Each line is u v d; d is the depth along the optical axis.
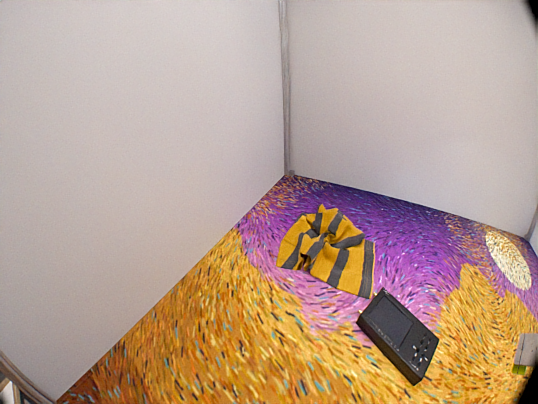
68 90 0.121
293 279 0.335
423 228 0.383
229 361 0.215
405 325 0.190
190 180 0.337
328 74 0.522
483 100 0.221
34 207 0.099
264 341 0.241
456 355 0.116
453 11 0.188
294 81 0.596
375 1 0.339
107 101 0.175
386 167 0.517
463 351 0.111
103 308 0.192
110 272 0.207
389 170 0.514
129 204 0.232
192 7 0.247
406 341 0.168
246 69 0.422
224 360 0.216
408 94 0.396
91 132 0.163
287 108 0.631
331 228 0.376
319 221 0.421
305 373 0.193
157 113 0.250
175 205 0.313
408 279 0.276
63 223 0.139
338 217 0.373
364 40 0.414
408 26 0.313
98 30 0.131
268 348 0.231
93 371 0.148
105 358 0.177
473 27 0.158
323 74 0.532
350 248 0.342
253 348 0.232
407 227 0.401
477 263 0.220
